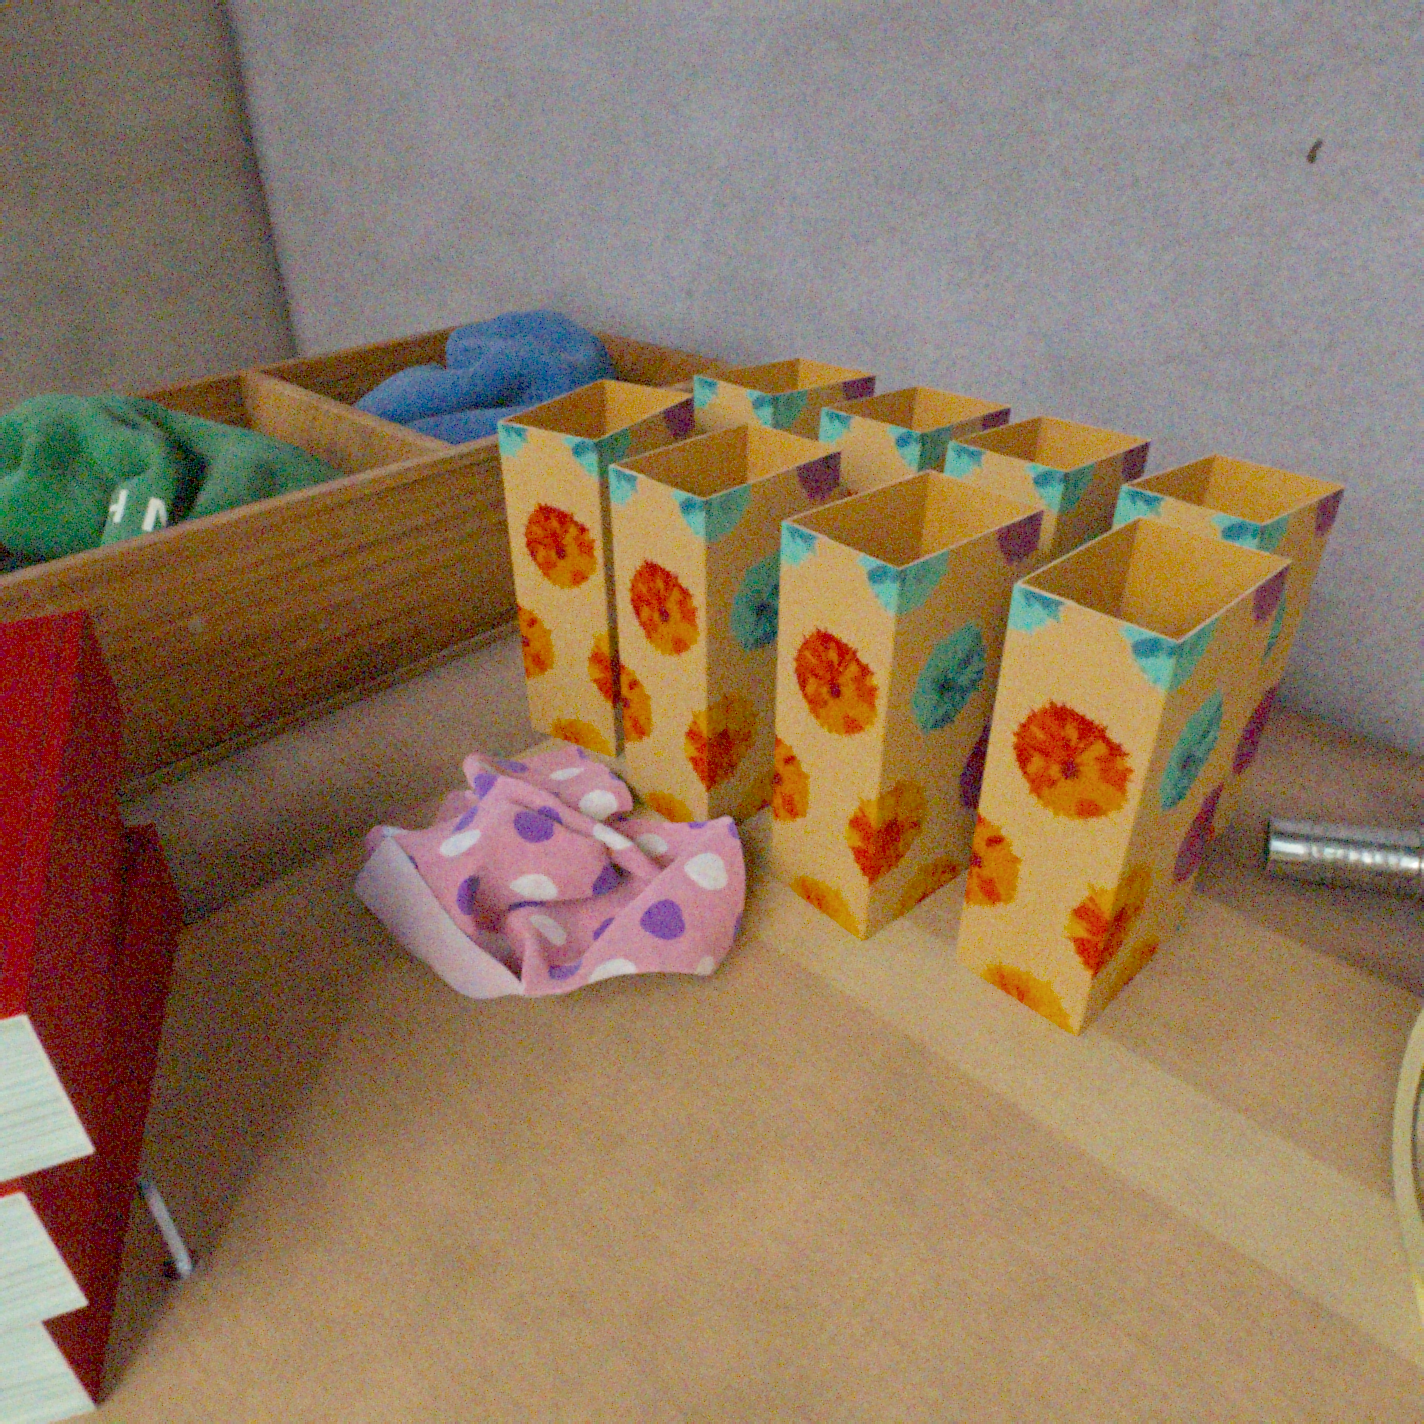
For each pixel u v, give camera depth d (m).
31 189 0.975
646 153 0.744
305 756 0.538
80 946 0.265
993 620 0.386
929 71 0.583
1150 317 0.553
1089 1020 0.382
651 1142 0.344
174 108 1.034
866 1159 0.339
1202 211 0.516
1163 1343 0.290
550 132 0.799
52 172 0.982
